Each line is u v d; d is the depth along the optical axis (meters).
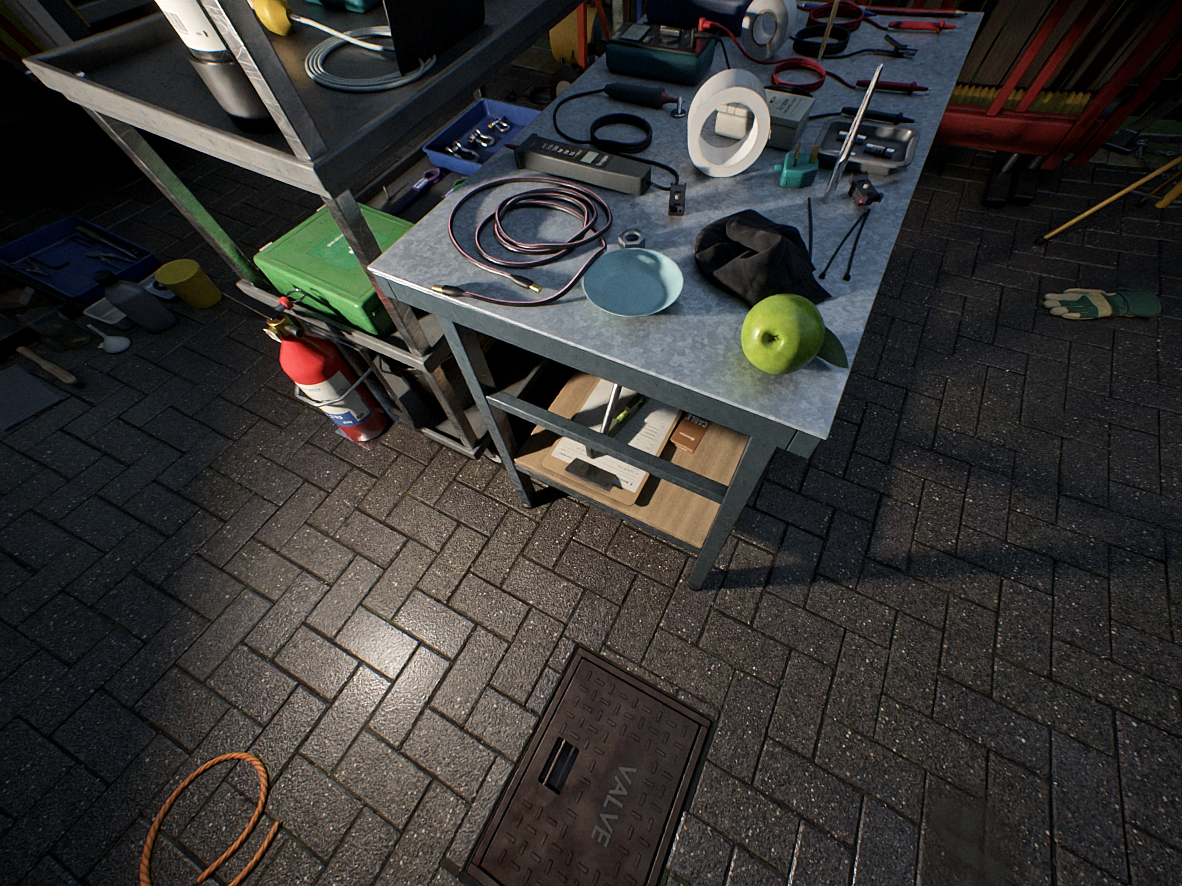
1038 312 1.594
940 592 1.148
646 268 0.573
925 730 1.006
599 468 1.019
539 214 0.651
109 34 0.753
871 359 1.522
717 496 0.743
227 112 0.652
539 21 0.812
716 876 0.902
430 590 1.198
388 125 0.636
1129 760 0.981
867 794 0.959
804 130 0.731
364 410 1.055
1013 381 1.454
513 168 0.713
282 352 0.902
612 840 0.934
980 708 1.024
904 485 1.293
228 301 1.784
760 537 1.235
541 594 1.183
